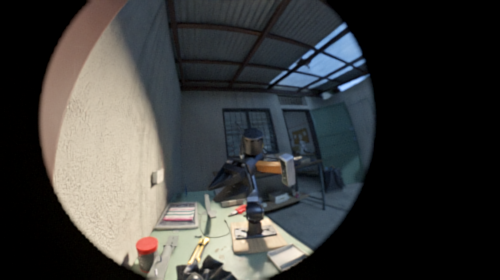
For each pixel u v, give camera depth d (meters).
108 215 0.221
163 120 0.890
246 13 0.959
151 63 0.608
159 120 0.782
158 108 0.763
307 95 2.738
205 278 0.190
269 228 0.387
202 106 2.288
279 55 1.586
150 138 0.601
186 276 0.184
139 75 0.468
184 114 2.191
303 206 1.532
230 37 1.288
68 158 0.148
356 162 1.698
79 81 0.177
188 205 0.759
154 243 0.277
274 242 0.313
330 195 1.564
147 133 0.562
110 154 0.277
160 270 0.192
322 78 1.986
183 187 1.776
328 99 2.632
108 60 0.262
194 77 2.232
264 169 0.295
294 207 1.588
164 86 0.926
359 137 1.796
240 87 2.491
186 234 0.442
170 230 0.470
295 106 2.591
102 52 0.234
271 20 0.931
